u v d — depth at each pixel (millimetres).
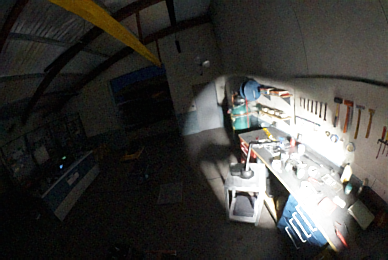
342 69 670
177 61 4847
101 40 3043
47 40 1256
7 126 1672
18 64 925
